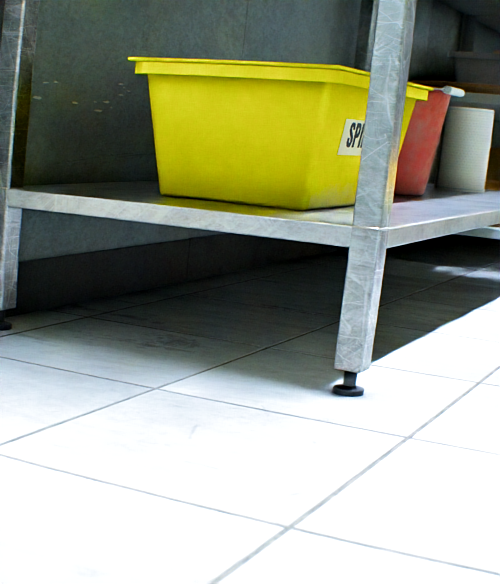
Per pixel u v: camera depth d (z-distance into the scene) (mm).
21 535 739
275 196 1355
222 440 1011
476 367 1420
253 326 1600
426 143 1849
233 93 1336
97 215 1325
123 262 1784
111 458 931
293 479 911
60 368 1247
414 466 970
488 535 803
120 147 1710
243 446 997
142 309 1673
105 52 1612
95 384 1186
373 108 1142
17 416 1036
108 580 677
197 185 1401
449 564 744
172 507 822
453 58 3037
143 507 817
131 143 1737
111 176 1704
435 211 1531
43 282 1588
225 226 1248
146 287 1870
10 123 1361
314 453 990
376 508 851
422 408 1184
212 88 1347
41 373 1216
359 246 1177
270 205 1363
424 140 1842
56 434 988
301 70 1269
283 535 780
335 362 1214
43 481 856
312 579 703
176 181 1414
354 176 1462
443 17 3162
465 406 1205
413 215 1416
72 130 1580
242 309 1740
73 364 1272
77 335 1441
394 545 773
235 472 919
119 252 1766
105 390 1163
